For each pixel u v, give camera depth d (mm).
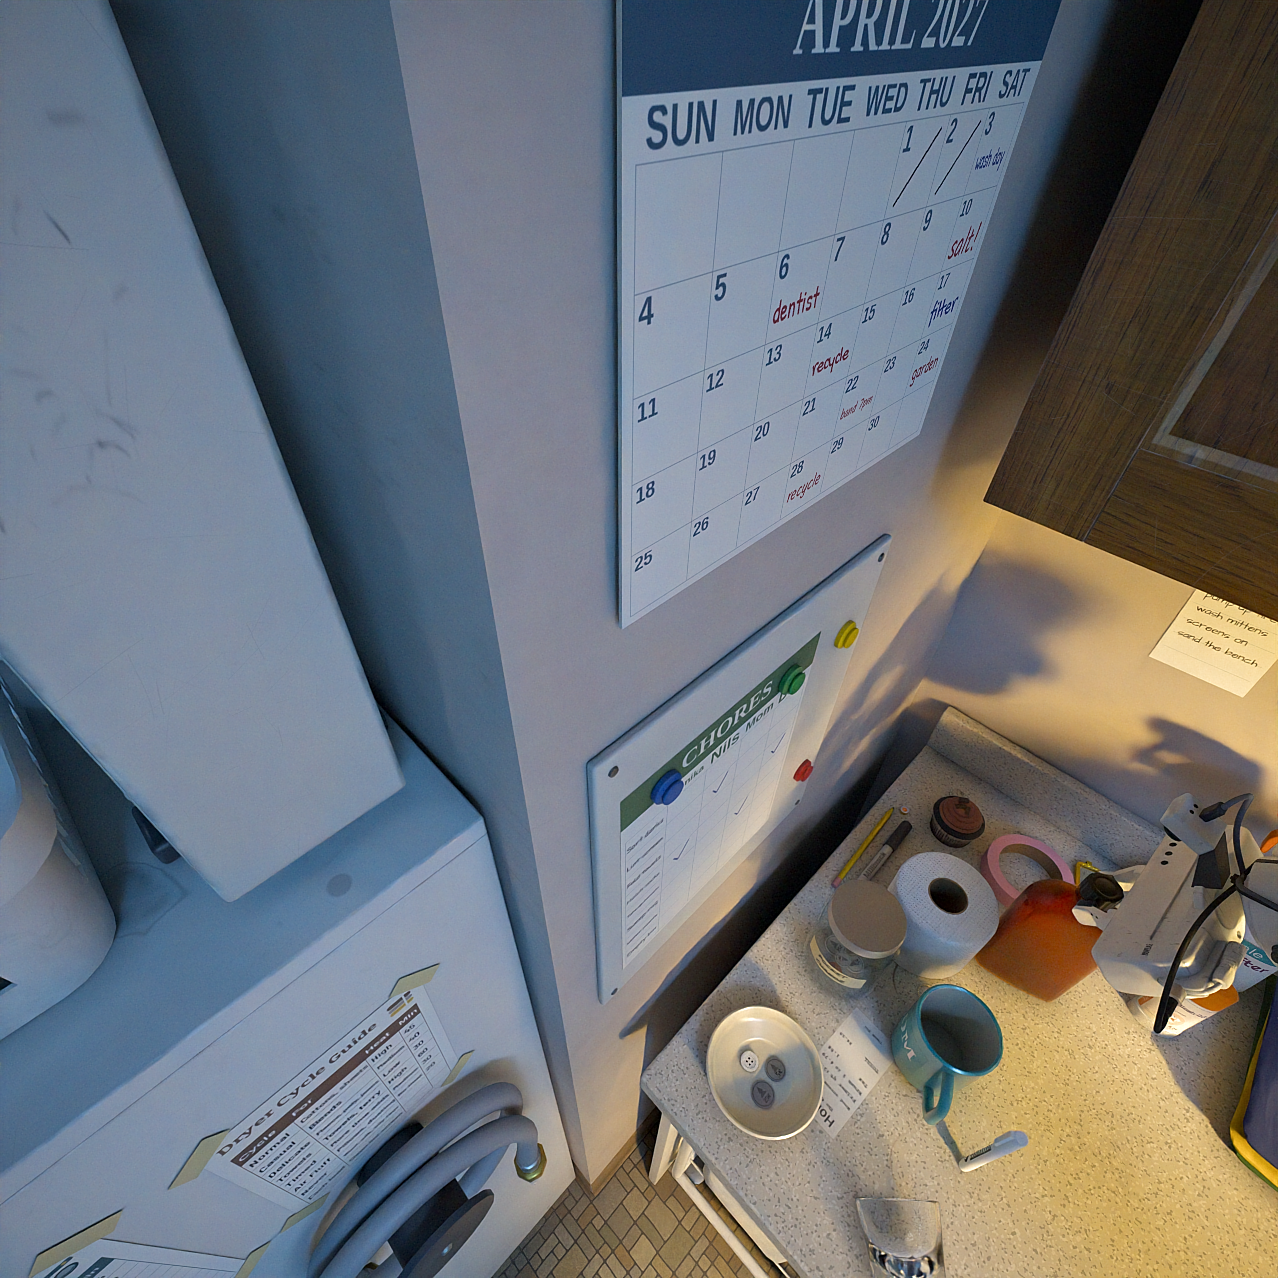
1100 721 834
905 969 788
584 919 492
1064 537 760
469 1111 557
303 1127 432
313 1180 482
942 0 247
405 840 385
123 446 206
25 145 161
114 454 205
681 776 446
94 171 172
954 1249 612
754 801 634
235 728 286
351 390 247
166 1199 365
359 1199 506
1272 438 360
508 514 232
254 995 330
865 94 243
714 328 249
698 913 741
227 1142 378
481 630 270
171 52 219
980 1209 632
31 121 160
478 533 228
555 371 215
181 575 238
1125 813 853
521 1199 1050
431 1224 506
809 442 346
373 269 193
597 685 334
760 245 244
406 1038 472
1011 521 794
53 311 180
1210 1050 732
